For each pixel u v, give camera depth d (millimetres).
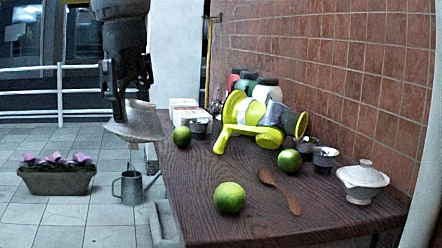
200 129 1063
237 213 633
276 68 1336
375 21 757
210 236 551
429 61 597
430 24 579
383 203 683
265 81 1123
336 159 950
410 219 562
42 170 2349
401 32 672
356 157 858
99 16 535
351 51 865
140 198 2347
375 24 758
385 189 744
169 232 1959
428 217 531
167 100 2745
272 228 584
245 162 900
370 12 772
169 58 2664
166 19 2581
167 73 2690
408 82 666
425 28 596
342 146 921
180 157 911
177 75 2713
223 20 2052
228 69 1967
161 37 2608
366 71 809
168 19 2584
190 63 2713
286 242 574
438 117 502
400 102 694
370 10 771
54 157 2377
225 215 623
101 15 529
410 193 660
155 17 2557
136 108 588
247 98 1006
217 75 2204
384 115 750
